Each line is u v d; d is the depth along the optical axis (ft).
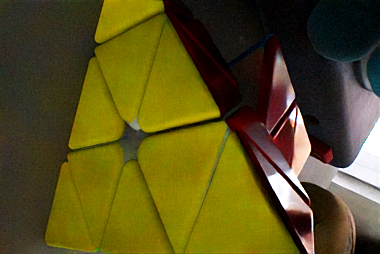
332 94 0.640
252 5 0.591
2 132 0.373
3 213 0.407
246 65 0.387
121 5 0.377
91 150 0.397
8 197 0.404
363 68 0.638
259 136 0.318
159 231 0.319
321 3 0.363
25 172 0.408
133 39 0.360
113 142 0.385
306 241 0.247
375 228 5.318
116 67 0.376
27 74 0.370
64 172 0.429
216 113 0.285
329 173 1.195
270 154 0.311
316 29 0.361
